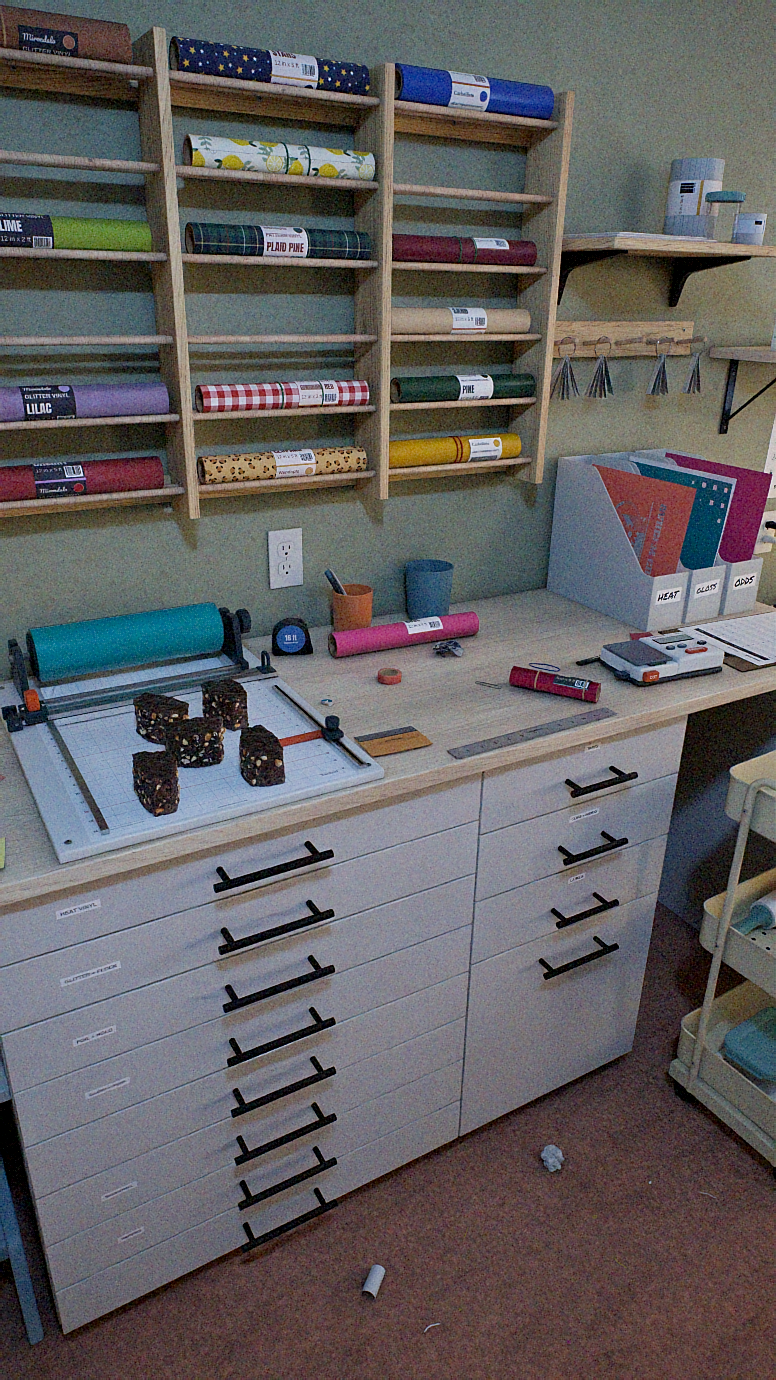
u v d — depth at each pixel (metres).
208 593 1.685
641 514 1.912
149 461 1.460
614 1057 1.869
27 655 1.438
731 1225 1.619
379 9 1.465
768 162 1.977
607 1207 1.646
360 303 1.599
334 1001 1.392
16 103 1.270
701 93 1.827
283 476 1.581
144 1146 1.304
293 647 1.670
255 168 1.377
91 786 1.198
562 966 1.596
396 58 1.506
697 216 1.782
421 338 1.613
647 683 1.572
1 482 1.351
